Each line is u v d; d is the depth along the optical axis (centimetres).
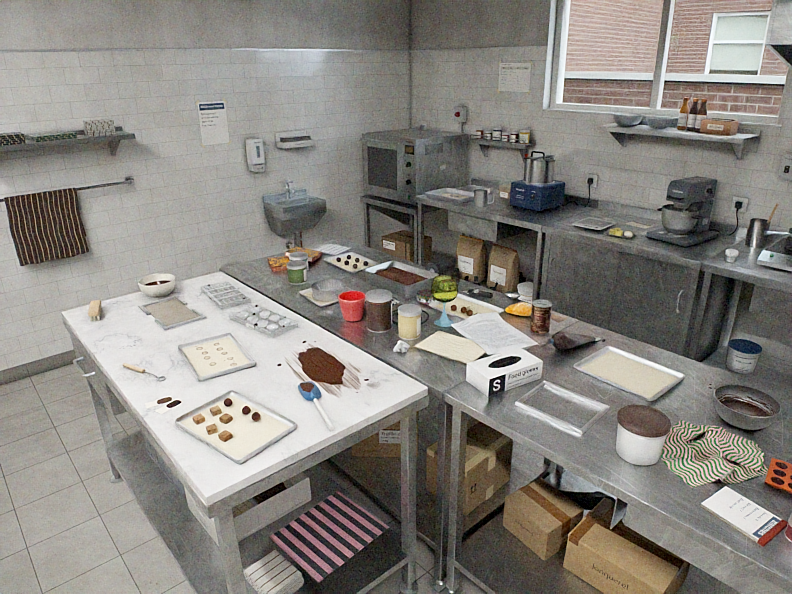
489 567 196.3
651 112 362.4
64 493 259.6
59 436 301.2
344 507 224.3
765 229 305.2
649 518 139.9
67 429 307.3
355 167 492.7
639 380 178.9
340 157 479.1
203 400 171.3
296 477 232.5
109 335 214.0
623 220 367.6
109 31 337.5
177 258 407.8
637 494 131.3
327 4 430.7
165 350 202.2
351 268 282.2
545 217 375.8
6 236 331.0
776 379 311.3
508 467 234.0
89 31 330.3
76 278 364.8
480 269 454.8
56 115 331.0
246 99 408.8
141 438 267.4
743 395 162.8
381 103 491.9
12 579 213.4
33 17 309.4
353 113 475.2
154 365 191.8
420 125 489.0
